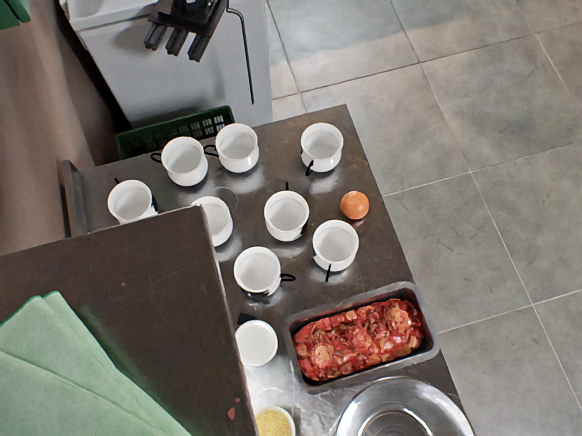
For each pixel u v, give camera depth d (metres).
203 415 0.453
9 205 0.868
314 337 1.029
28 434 0.383
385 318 1.024
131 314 0.487
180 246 0.512
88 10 1.398
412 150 2.191
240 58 1.708
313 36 2.430
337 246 1.107
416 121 2.245
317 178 1.182
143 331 0.481
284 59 2.383
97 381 0.414
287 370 1.023
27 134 1.036
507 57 2.366
